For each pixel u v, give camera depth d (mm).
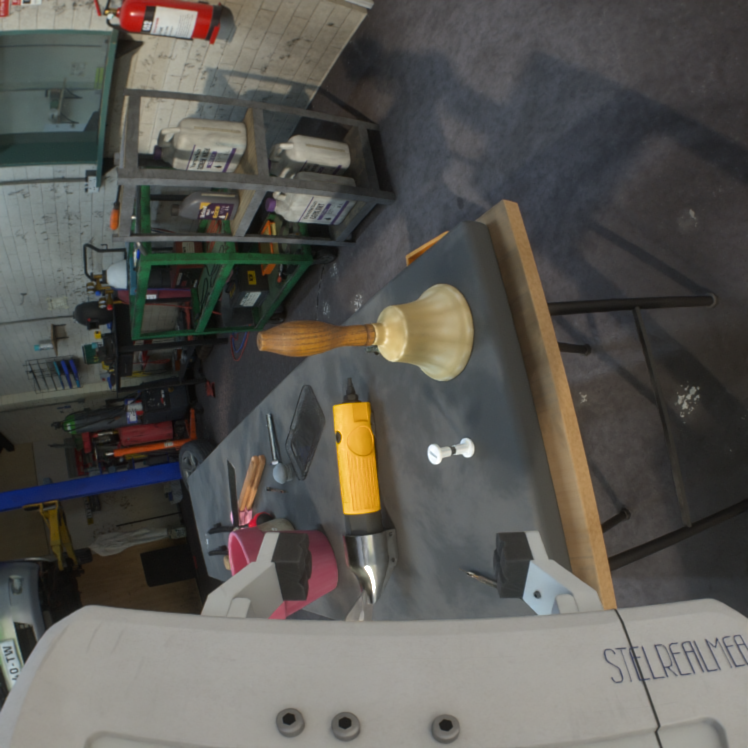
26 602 2758
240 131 1404
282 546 155
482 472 405
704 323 933
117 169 1113
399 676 107
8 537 6013
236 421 3766
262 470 873
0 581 2721
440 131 1442
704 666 110
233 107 1991
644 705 101
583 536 370
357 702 100
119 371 3465
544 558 158
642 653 114
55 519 4140
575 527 375
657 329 1020
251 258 1812
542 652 115
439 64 1387
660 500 1079
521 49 1131
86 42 3324
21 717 75
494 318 374
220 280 1903
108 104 1640
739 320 873
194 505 1661
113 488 4750
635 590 1162
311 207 1642
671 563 1074
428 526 478
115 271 2641
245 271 2362
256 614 144
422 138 1516
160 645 105
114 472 4787
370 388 524
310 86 2017
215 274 2056
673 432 1030
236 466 1041
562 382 377
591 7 938
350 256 1988
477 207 1378
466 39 1274
